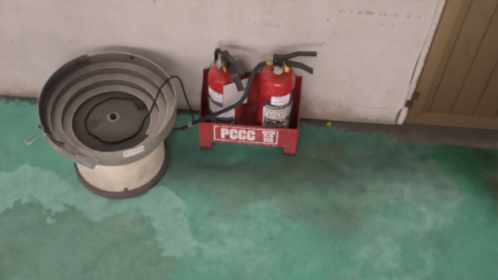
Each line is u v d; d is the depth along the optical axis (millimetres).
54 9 2642
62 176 2837
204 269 2607
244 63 2805
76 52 2825
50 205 2754
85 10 2633
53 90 2597
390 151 2967
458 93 2888
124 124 2607
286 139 2842
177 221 2727
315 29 2625
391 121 3039
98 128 2596
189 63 2828
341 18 2571
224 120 2800
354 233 2721
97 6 2612
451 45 2663
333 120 3059
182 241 2675
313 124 3042
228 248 2663
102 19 2664
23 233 2676
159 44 2751
